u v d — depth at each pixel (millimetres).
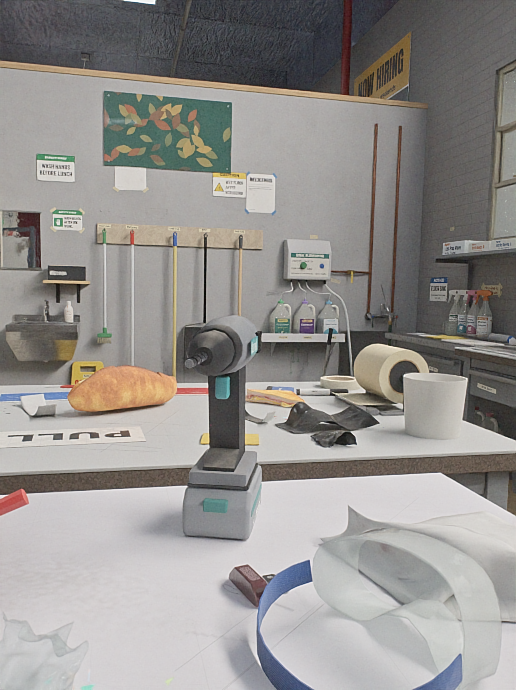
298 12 7007
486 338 3701
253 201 4511
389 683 424
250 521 654
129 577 569
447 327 4456
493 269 3914
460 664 382
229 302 4553
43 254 4224
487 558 524
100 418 1248
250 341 659
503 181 3902
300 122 4528
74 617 499
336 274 4718
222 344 573
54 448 1011
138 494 797
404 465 1023
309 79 7655
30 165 4144
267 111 4464
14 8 6972
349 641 473
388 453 1027
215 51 8022
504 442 1122
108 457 966
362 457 1003
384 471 1016
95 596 533
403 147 4730
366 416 1215
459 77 4296
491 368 2857
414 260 4852
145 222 4355
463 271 4251
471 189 4154
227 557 616
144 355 4454
